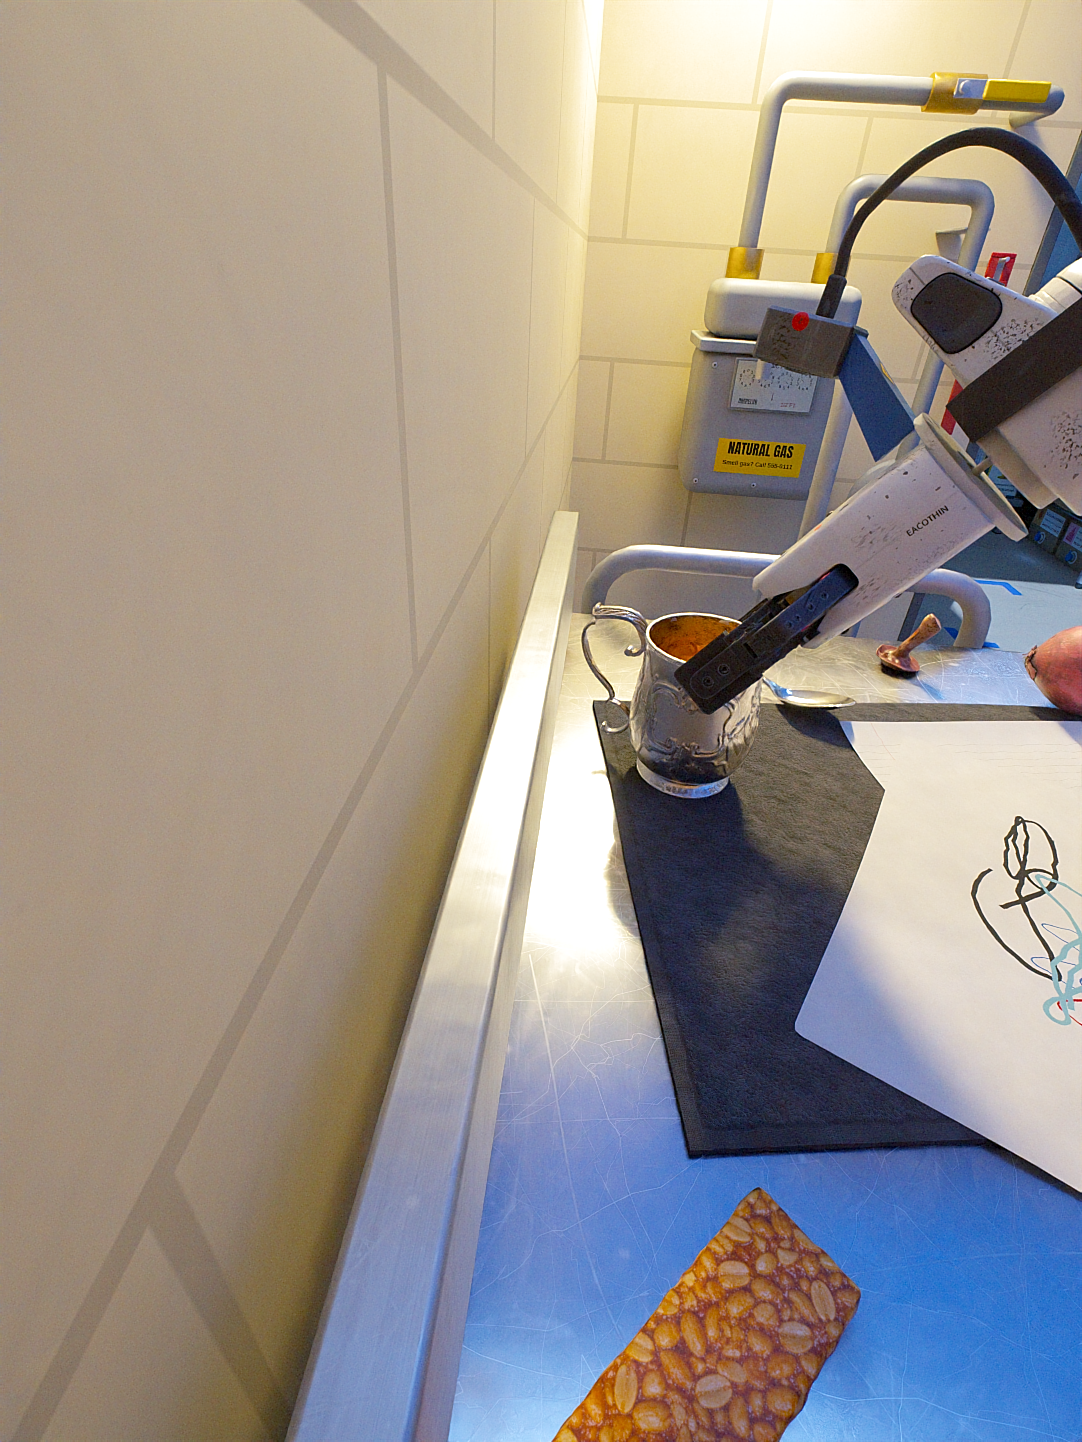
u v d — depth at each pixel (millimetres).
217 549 136
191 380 123
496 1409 210
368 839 257
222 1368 174
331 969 229
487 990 216
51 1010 103
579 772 477
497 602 547
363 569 223
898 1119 286
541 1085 294
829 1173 271
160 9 106
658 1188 263
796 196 1273
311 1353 143
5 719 90
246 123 132
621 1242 248
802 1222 256
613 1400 202
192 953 141
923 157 276
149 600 117
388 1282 153
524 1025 316
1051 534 3824
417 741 320
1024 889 399
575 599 1735
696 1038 311
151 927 126
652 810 442
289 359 159
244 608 149
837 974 344
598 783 468
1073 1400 219
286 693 174
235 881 156
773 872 402
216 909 149
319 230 168
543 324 691
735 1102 288
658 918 368
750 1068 301
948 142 264
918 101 1087
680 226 1312
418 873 349
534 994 330
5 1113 96
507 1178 263
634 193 1292
